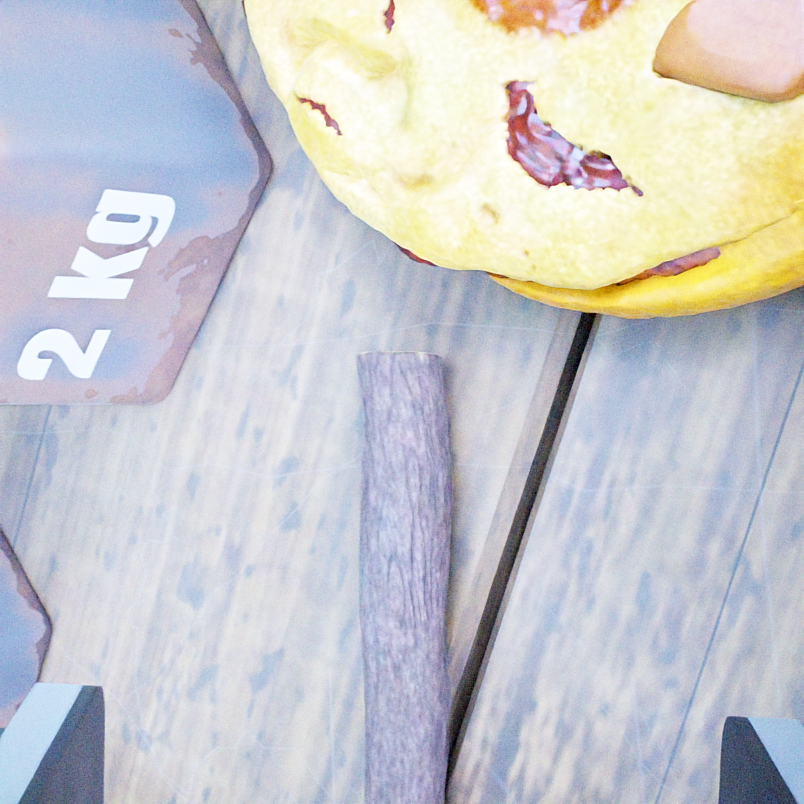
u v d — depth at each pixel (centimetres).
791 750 16.4
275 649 26.2
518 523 24.3
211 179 24.9
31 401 24.8
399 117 22.2
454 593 24.4
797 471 21.7
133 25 24.9
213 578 26.8
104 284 24.3
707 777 22.5
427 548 23.6
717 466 22.3
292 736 26.1
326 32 22.7
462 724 24.6
